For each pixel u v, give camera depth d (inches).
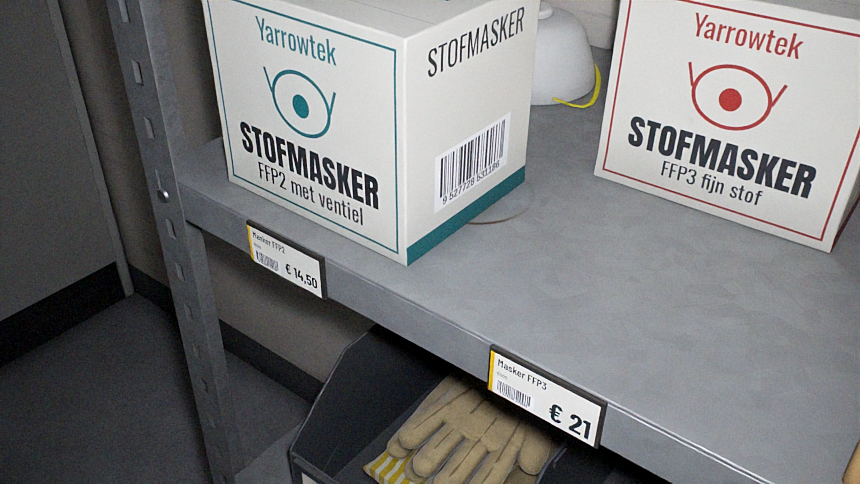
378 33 15.79
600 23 30.45
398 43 15.58
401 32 15.71
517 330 16.81
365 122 17.22
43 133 57.13
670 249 19.34
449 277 18.29
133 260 66.53
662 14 18.98
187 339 25.57
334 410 28.64
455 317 17.13
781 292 18.02
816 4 17.42
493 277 18.31
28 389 59.53
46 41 54.90
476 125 18.71
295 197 20.09
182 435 56.08
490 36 17.83
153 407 58.20
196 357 25.77
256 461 31.13
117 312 66.89
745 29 18.01
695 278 18.40
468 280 18.21
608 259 18.96
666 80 19.67
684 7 18.59
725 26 18.24
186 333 25.41
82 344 63.62
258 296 56.28
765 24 17.71
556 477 24.99
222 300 59.93
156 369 61.42
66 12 54.92
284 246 19.51
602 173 22.01
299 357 56.58
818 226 19.12
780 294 17.96
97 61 55.34
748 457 14.13
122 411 57.85
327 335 52.91
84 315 65.74
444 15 16.55
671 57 19.33
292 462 27.68
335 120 17.78
